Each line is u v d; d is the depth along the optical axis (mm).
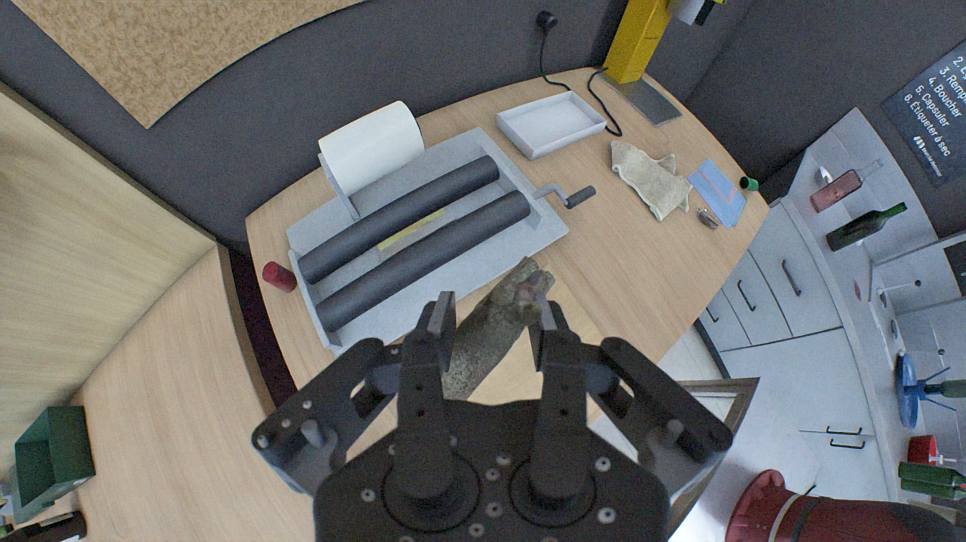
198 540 207
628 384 81
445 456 50
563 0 389
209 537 217
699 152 542
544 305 125
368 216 355
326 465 57
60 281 138
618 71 554
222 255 403
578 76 587
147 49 108
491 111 516
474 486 51
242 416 310
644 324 399
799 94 611
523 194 374
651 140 531
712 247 455
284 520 263
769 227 682
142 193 210
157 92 150
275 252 399
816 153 661
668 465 55
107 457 205
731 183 510
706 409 61
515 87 549
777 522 208
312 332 365
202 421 293
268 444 52
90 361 244
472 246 367
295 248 382
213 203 347
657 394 70
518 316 116
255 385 336
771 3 466
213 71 191
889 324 434
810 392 652
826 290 525
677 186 453
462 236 352
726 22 626
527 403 75
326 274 346
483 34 405
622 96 569
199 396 306
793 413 753
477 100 526
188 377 313
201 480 255
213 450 281
